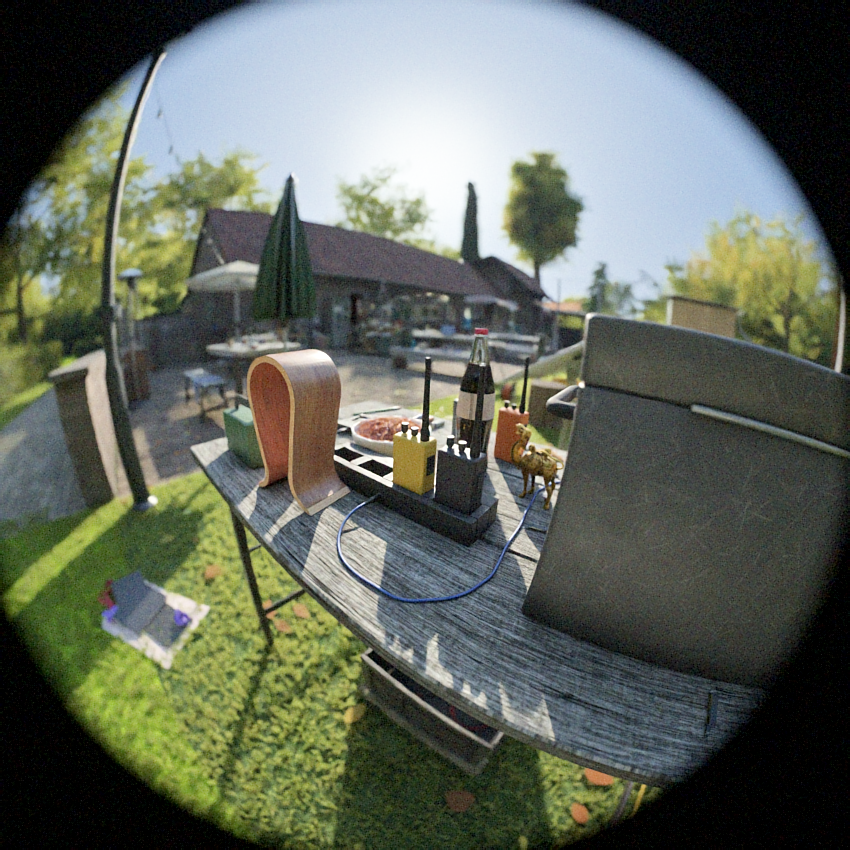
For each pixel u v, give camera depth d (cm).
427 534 41.2
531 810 33.2
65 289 965.4
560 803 32.9
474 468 37.2
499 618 27.4
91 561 93.4
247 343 374.4
